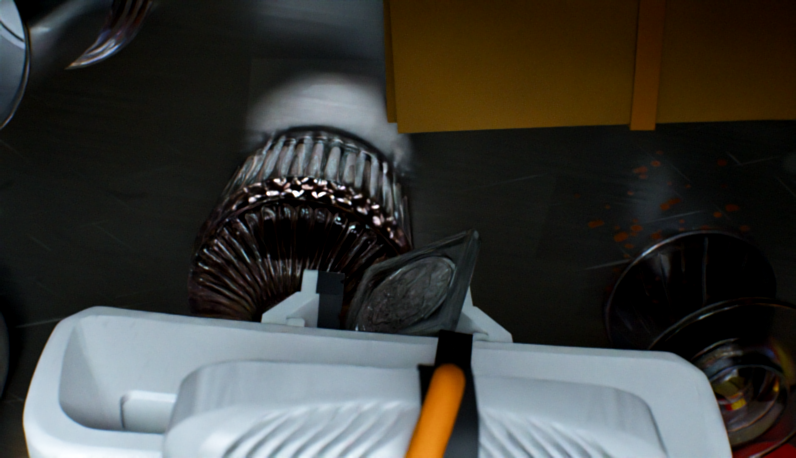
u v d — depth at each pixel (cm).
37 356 48.4
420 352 24.6
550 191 42.8
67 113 41.1
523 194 42.9
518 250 44.4
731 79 38.0
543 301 45.9
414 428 13.7
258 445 13.4
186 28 39.1
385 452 13.4
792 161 41.7
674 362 25.3
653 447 14.0
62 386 20.6
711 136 41.2
